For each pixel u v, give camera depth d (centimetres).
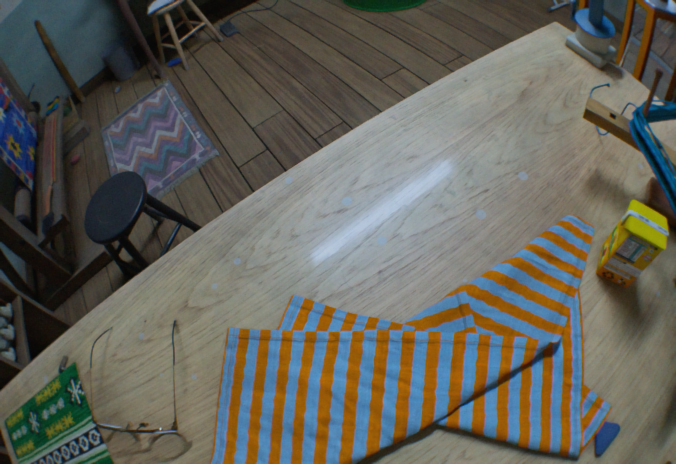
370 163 50.7
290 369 38.9
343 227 46.7
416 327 38.3
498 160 47.5
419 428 32.5
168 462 35.1
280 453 34.2
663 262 35.3
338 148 52.9
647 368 29.8
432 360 36.1
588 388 31.2
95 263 146.9
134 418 38.3
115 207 112.6
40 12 160.7
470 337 36.3
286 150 163.6
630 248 30.4
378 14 209.4
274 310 42.9
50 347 45.1
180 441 36.4
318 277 44.0
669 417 24.9
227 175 162.9
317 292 43.2
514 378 34.1
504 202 44.4
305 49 200.6
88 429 37.5
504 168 46.8
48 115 171.4
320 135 164.6
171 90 206.8
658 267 35.2
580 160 45.2
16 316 91.5
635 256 30.6
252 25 228.5
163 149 180.3
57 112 169.3
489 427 31.0
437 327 38.0
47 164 144.5
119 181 118.2
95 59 222.5
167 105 199.5
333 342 39.4
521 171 46.1
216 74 205.1
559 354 34.1
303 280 44.2
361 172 50.2
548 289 37.8
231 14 245.6
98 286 147.2
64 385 40.7
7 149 116.5
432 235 44.1
